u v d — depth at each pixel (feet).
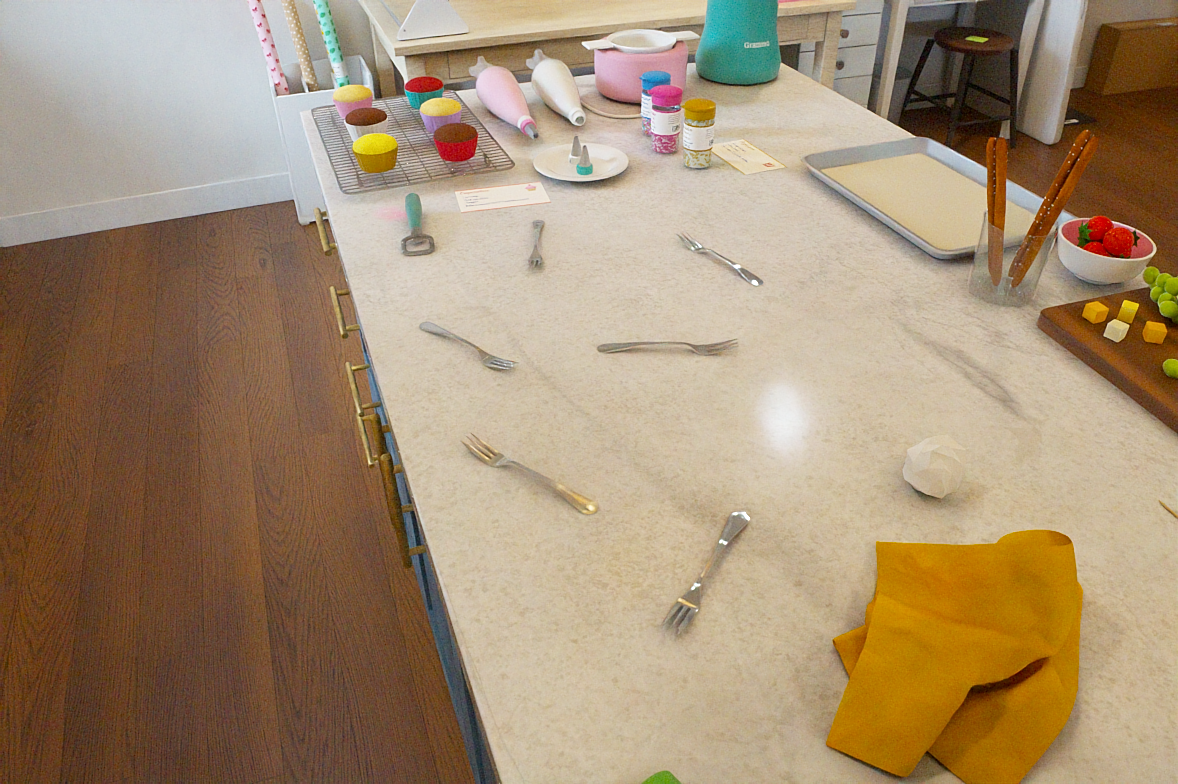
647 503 2.512
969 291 3.455
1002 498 2.515
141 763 5.071
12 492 6.937
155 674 5.571
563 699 2.001
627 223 3.942
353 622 5.914
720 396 2.914
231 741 5.195
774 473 2.610
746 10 5.251
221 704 5.399
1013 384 2.958
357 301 3.416
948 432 2.756
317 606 6.024
